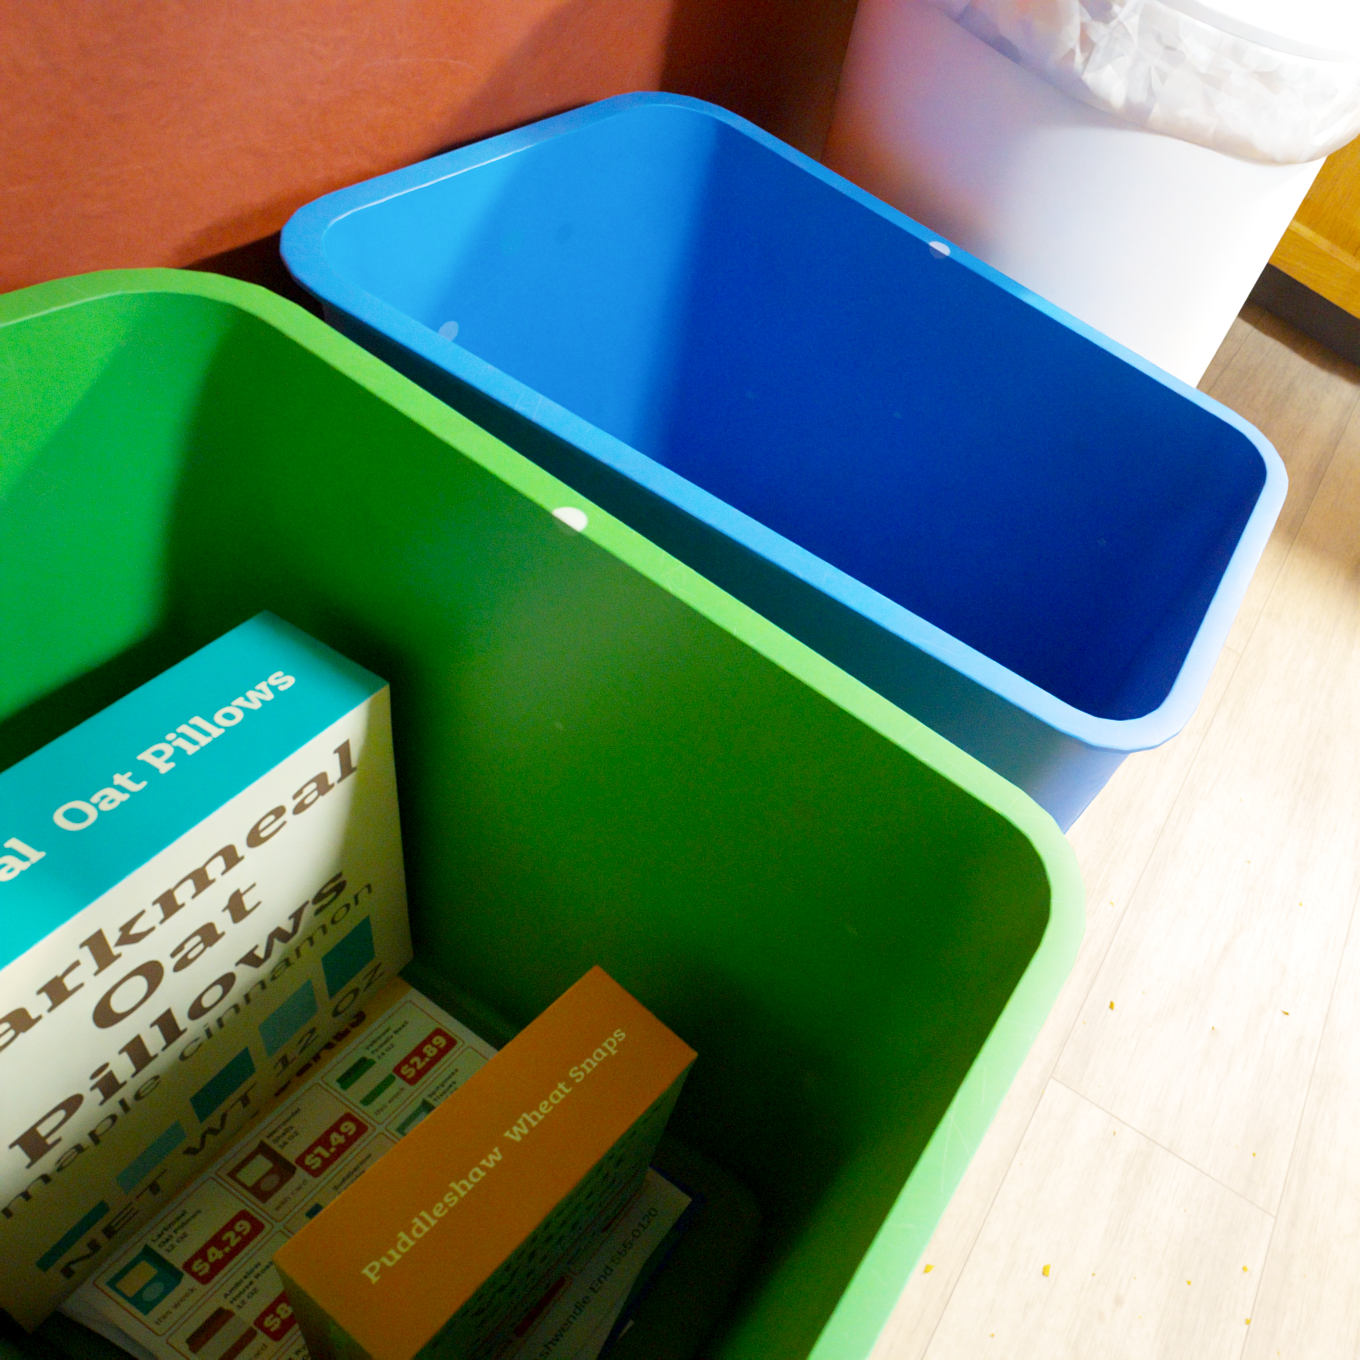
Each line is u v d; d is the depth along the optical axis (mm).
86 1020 391
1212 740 1001
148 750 398
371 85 471
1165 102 576
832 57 799
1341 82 611
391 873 538
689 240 642
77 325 367
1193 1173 733
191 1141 503
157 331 387
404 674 475
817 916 453
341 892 505
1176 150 602
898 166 641
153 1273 495
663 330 679
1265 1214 735
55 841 369
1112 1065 760
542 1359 529
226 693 421
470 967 607
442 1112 417
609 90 606
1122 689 641
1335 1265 732
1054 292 657
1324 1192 762
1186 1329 669
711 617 382
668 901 491
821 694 380
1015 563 702
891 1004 464
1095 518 665
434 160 479
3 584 392
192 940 422
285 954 489
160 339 389
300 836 451
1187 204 631
